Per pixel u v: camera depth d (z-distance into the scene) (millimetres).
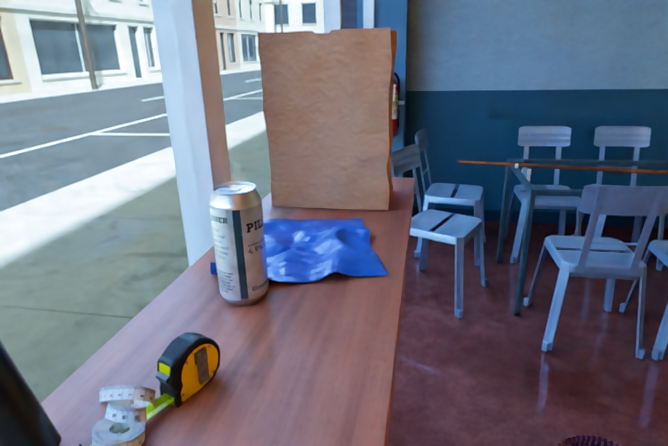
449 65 3554
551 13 3310
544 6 3303
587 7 3256
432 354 2227
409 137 3798
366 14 3237
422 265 3046
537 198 3010
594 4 3242
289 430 414
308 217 941
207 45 831
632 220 3688
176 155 871
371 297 632
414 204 3986
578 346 2259
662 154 3488
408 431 1783
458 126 3696
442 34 3489
